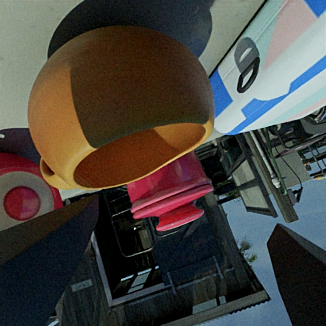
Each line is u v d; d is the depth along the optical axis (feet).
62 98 0.260
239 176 9.495
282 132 6.402
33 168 0.660
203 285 12.667
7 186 0.516
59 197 0.701
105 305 13.263
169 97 0.267
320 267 0.170
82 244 0.209
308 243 0.199
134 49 0.263
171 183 0.738
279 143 6.981
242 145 7.124
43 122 0.280
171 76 0.270
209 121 0.327
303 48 0.389
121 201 23.773
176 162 0.767
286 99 0.513
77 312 13.427
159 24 0.405
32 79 0.419
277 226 0.237
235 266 12.613
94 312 13.280
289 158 6.828
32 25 0.322
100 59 0.255
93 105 0.252
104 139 0.261
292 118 0.696
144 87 0.256
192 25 0.435
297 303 0.189
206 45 0.507
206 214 13.463
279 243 0.227
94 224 0.241
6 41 0.330
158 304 12.826
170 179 0.742
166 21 0.404
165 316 13.331
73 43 0.284
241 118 0.585
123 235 23.278
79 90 0.254
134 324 12.798
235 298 12.462
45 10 0.309
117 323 12.947
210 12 0.419
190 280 12.828
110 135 0.259
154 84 0.260
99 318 13.161
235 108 0.569
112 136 0.260
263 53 0.456
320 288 0.168
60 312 13.584
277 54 0.430
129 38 0.271
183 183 0.743
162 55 0.273
